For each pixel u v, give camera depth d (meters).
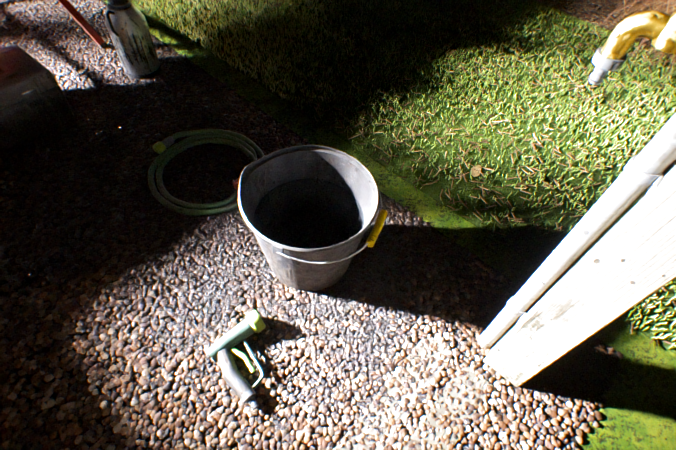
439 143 1.428
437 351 0.977
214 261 1.087
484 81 1.668
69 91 1.468
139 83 1.519
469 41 1.825
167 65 1.605
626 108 1.590
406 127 1.464
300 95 1.543
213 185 1.245
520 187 1.324
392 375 0.939
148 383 0.896
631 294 0.597
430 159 1.371
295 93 1.548
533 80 1.691
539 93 1.639
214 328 0.980
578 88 1.674
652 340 1.028
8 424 0.837
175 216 1.172
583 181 1.349
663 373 0.988
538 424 0.896
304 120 1.461
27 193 1.184
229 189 1.239
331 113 1.484
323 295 1.046
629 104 1.616
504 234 1.197
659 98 1.643
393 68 1.686
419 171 1.340
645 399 0.949
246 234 1.152
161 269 1.064
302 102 1.517
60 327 0.960
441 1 2.049
